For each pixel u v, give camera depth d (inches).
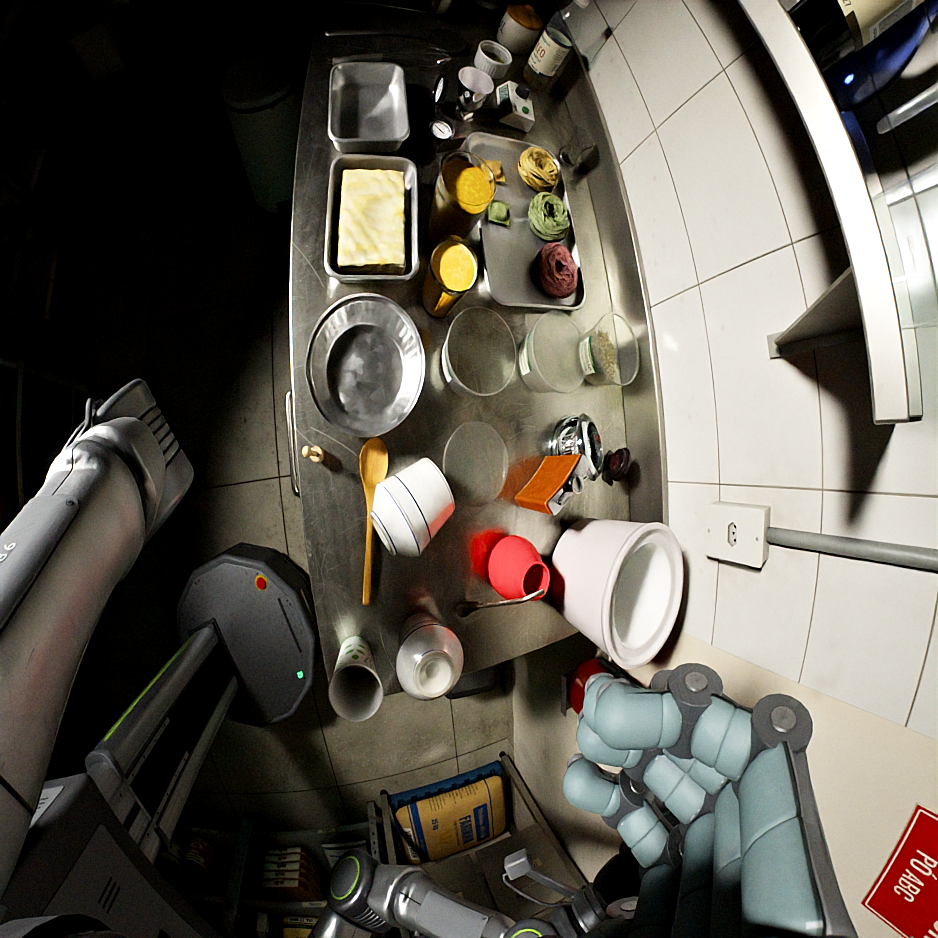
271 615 40.04
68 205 24.76
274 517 49.15
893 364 2.91
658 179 18.49
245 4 37.56
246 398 47.33
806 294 10.14
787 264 10.87
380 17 18.70
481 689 48.83
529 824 53.26
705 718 2.02
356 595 20.06
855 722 6.78
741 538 15.40
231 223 44.71
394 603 20.78
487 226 22.15
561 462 21.07
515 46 21.86
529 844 39.94
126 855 6.25
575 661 37.81
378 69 17.79
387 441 20.49
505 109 21.50
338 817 51.96
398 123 19.53
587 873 32.72
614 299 25.21
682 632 22.04
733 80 9.30
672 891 2.05
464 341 21.83
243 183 44.72
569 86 23.30
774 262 11.71
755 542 14.39
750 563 14.73
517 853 9.30
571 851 37.51
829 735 8.30
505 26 20.20
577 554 20.54
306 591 46.60
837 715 8.11
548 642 24.32
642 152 19.05
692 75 11.93
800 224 9.21
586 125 23.05
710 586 19.23
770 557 14.43
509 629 23.26
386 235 18.53
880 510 6.97
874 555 6.96
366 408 20.00
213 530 45.95
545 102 23.86
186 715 24.26
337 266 19.07
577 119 23.88
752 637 15.42
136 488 5.35
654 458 23.30
